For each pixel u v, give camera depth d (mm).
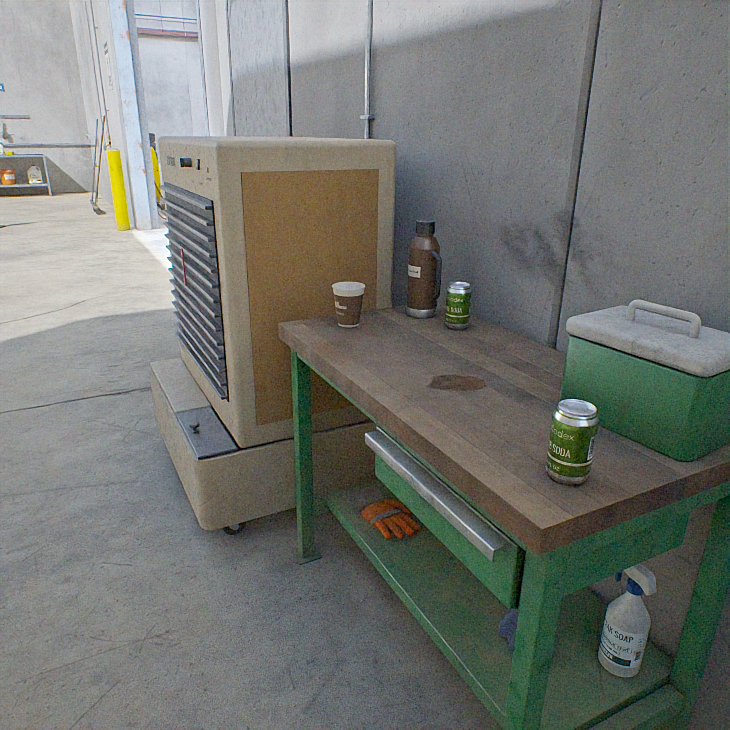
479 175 1681
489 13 1543
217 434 1957
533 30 1422
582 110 1343
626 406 1047
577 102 1342
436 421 1118
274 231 1694
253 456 1903
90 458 2541
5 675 1531
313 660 1581
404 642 1639
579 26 1305
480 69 1607
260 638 1648
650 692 1274
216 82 3800
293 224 1713
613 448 1028
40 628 1676
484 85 1603
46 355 3688
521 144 1517
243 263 1690
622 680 1273
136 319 4398
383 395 1226
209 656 1591
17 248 6954
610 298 1349
